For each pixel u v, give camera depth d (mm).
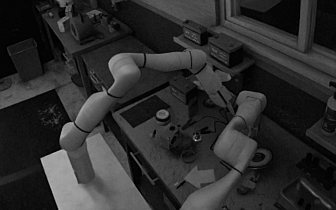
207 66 1081
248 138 686
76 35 2496
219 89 1083
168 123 1449
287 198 843
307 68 960
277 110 1159
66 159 1388
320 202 781
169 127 1317
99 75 2040
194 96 1541
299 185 862
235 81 1351
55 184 1255
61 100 3245
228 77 1066
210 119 1393
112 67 987
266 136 1172
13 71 4033
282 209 829
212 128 1334
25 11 3866
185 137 1336
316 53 977
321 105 912
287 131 1106
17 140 2780
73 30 2539
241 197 950
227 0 1366
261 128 1225
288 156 1029
